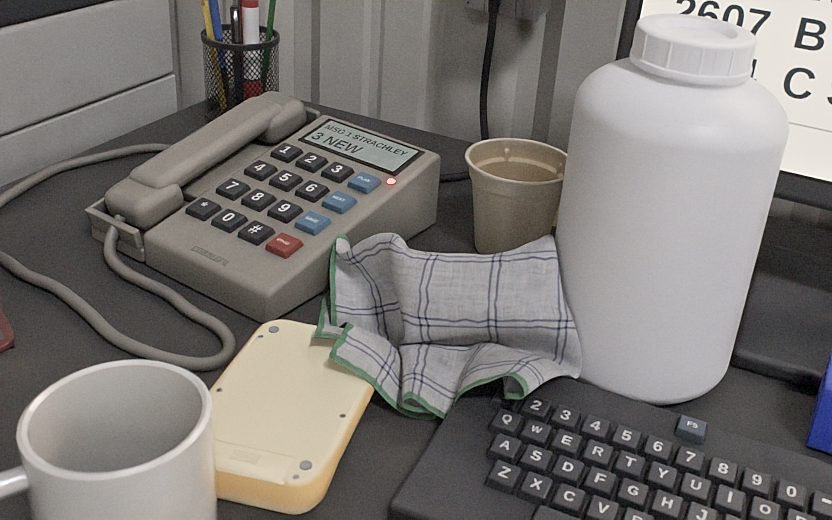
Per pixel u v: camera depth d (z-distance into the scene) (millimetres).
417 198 746
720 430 531
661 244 526
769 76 638
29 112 907
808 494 492
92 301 637
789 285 724
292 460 482
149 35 1042
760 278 729
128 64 1022
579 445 508
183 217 688
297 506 469
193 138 743
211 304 648
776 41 630
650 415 539
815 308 694
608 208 534
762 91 539
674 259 529
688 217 517
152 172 703
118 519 374
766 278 730
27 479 377
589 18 931
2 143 885
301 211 689
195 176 724
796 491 486
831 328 670
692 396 584
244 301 630
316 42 1084
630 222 528
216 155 736
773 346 640
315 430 505
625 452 503
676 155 501
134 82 1038
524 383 514
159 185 695
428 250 751
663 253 529
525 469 493
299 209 687
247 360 557
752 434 573
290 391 534
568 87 969
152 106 1077
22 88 892
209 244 660
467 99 1023
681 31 548
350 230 676
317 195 702
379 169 736
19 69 883
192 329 618
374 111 1084
